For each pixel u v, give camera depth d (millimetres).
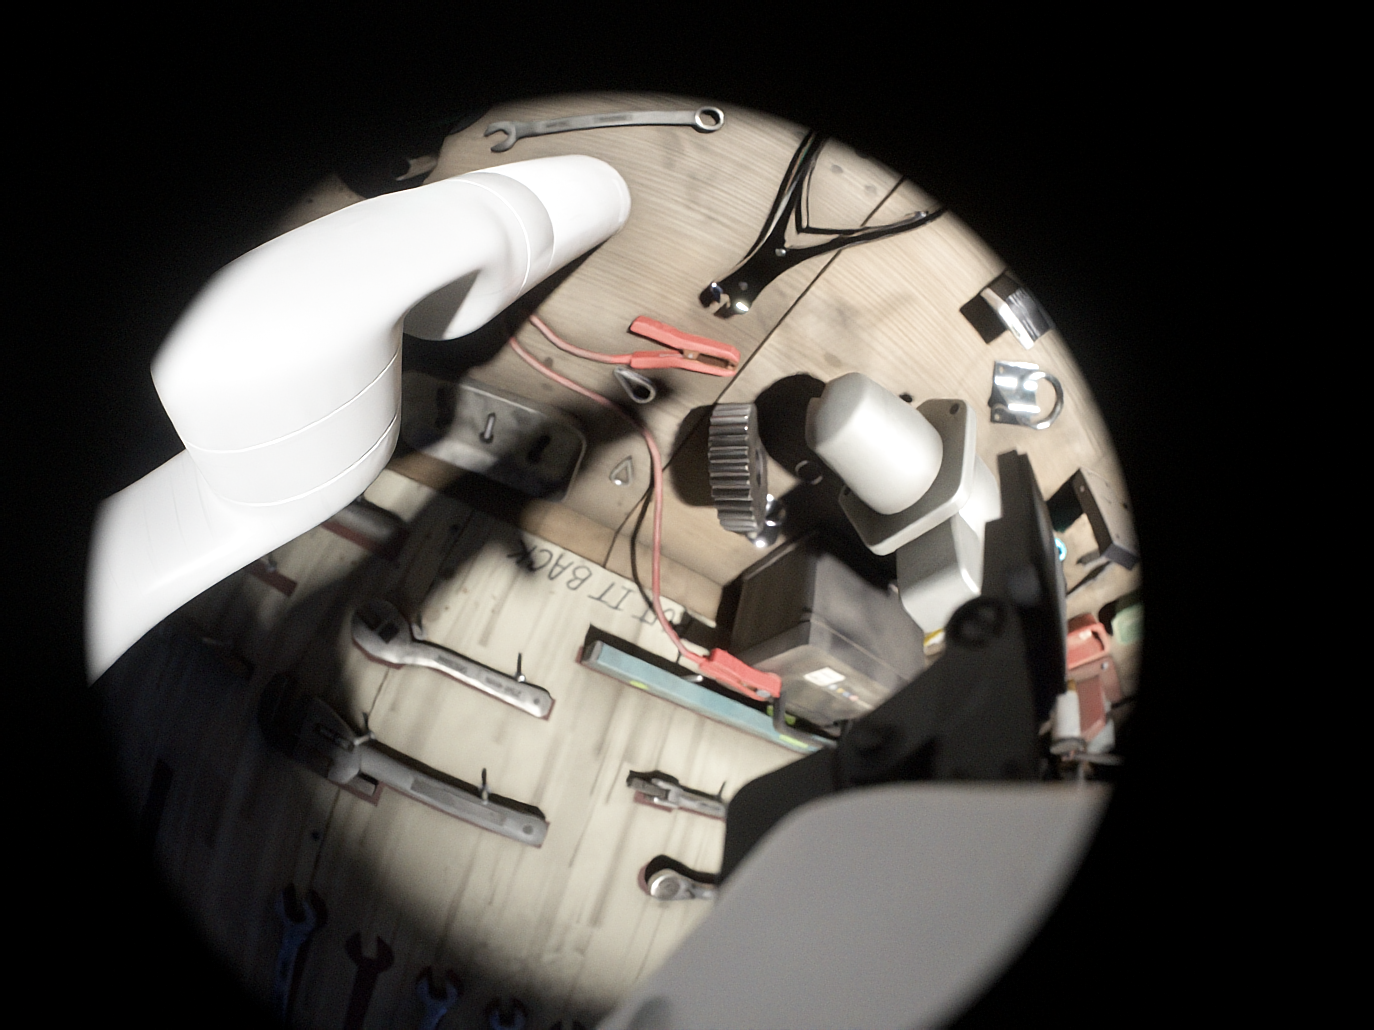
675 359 336
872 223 169
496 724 469
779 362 317
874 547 279
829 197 166
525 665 502
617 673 500
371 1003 293
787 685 485
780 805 58
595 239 212
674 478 494
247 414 75
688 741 542
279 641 401
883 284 210
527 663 504
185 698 326
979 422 266
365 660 436
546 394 433
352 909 336
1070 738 402
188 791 294
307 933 300
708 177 184
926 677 51
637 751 515
